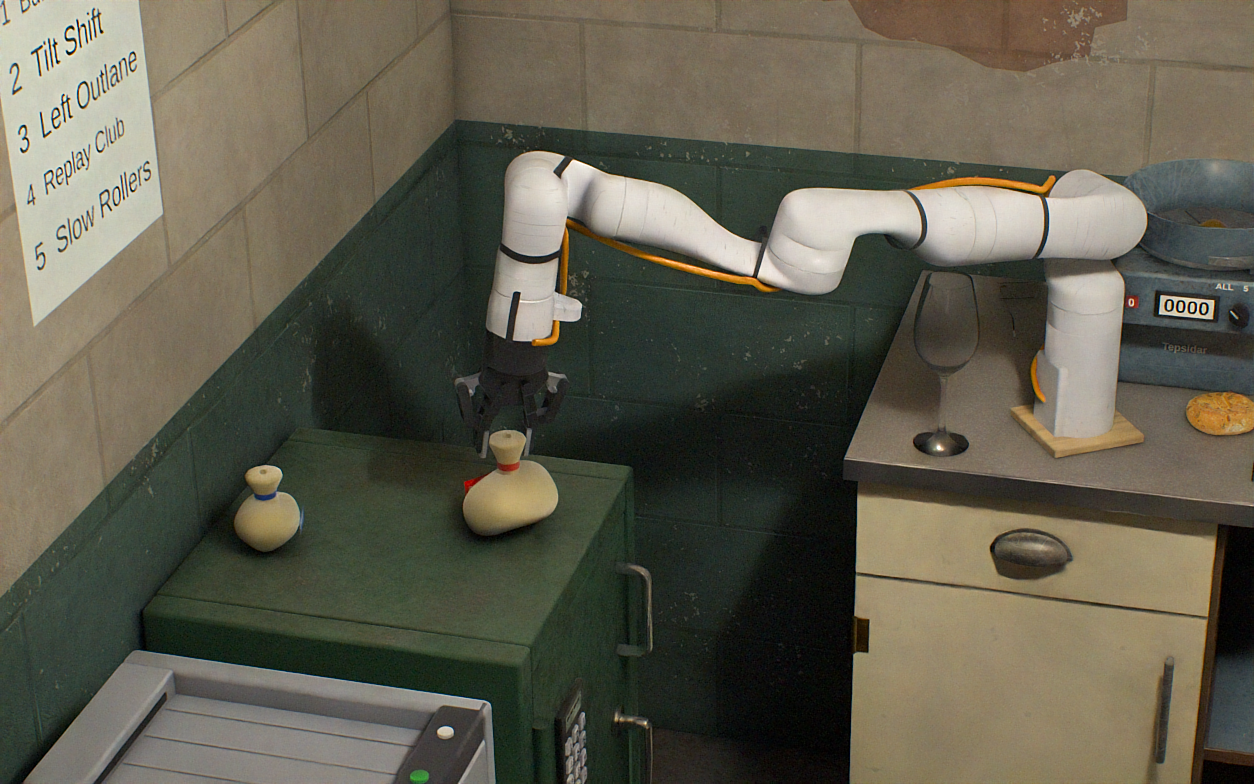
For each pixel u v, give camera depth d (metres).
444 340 3.689
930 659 3.166
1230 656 3.347
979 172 3.447
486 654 2.649
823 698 3.924
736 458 3.765
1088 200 2.877
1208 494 2.937
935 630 3.144
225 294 2.896
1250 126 3.312
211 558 2.839
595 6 3.488
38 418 2.483
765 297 3.626
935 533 3.079
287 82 3.006
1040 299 3.437
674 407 3.753
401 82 3.391
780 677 3.928
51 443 2.516
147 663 2.519
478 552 2.842
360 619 2.717
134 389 2.688
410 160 3.460
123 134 2.594
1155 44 3.296
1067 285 2.968
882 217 2.723
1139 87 3.329
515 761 2.693
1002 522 3.046
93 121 2.526
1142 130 3.355
